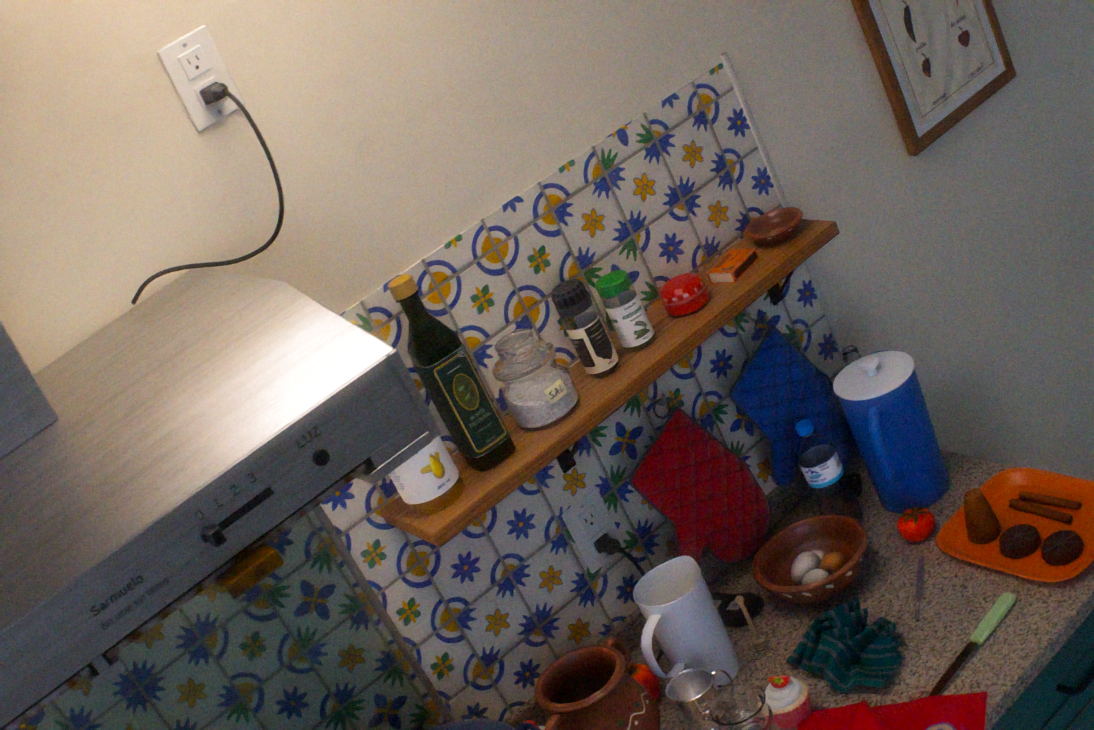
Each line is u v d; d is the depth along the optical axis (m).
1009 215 2.558
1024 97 2.552
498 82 1.902
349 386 1.297
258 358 1.360
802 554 2.084
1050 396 2.698
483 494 1.792
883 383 2.055
